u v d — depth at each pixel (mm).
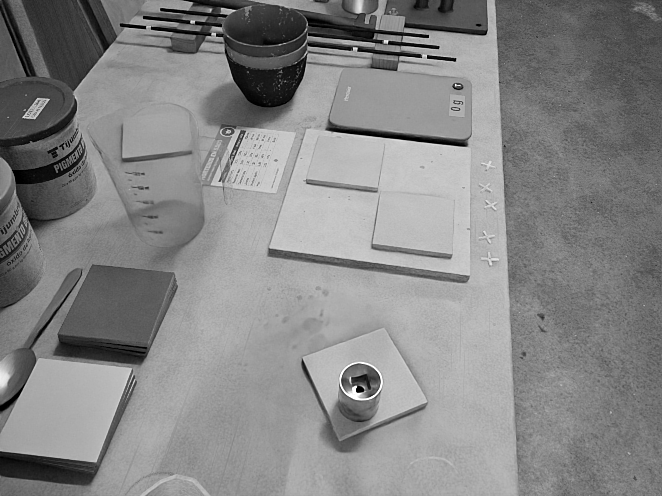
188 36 1065
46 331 675
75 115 745
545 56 2450
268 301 710
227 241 773
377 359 651
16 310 693
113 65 1047
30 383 604
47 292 712
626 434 1352
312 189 826
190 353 660
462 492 565
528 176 1943
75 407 588
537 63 2412
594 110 2201
